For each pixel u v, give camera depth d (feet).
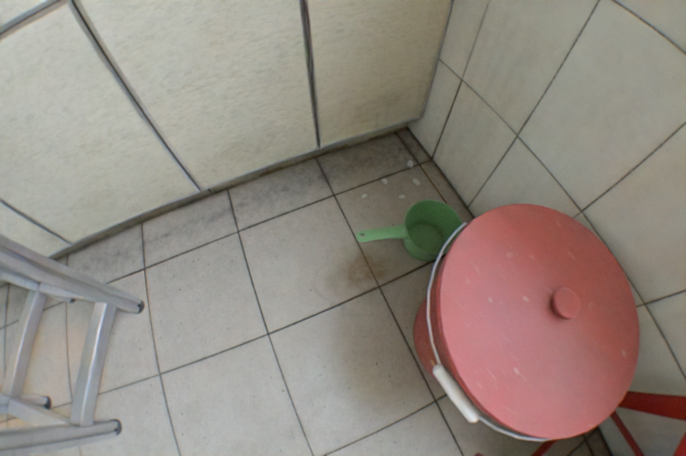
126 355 1.964
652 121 0.928
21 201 1.487
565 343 1.014
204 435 1.724
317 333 2.110
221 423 1.774
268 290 2.270
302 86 1.920
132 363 1.938
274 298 2.239
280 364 1.996
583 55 1.119
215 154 2.087
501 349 1.022
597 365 0.960
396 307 2.207
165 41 1.268
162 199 2.204
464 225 1.419
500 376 0.974
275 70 1.725
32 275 1.165
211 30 1.339
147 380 1.885
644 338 1.218
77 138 1.419
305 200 2.686
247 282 2.301
